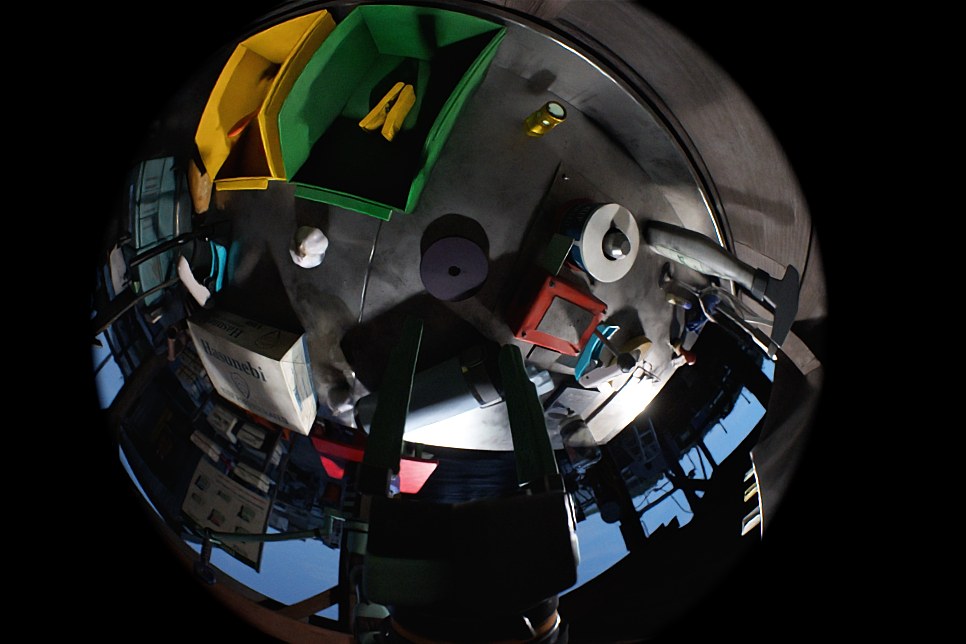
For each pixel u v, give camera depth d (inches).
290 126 3.30
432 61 4.18
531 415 4.19
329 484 116.64
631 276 10.63
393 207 6.43
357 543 10.84
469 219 8.71
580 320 9.06
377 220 8.33
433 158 6.02
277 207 7.00
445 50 3.32
